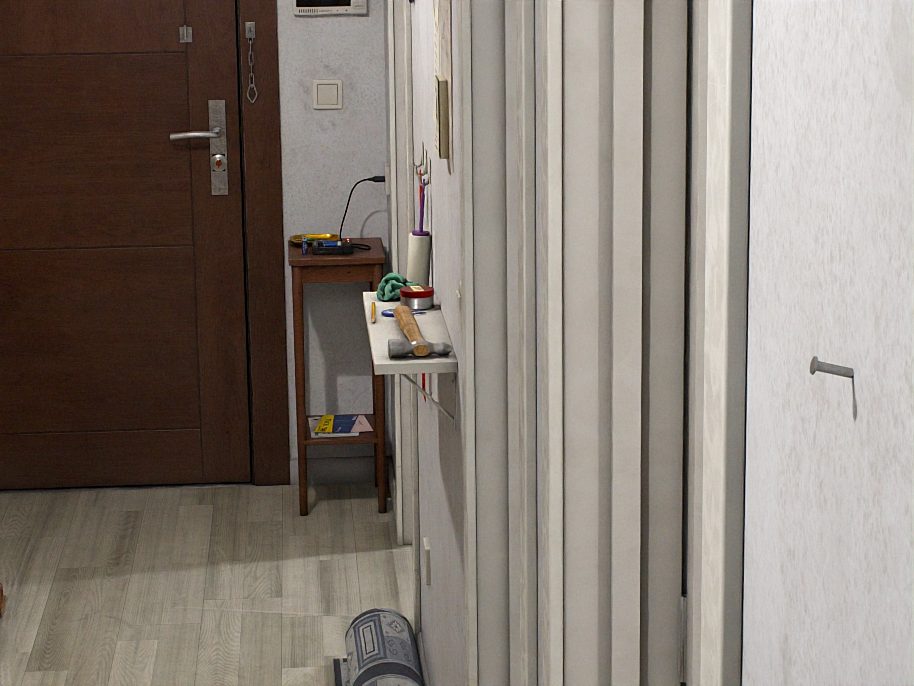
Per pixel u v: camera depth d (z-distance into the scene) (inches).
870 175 39.89
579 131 86.01
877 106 39.28
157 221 253.14
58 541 240.73
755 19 49.42
